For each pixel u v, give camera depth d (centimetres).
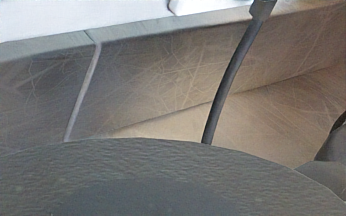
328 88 65.8
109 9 33.6
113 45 42.8
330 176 11.4
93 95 44.9
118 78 45.5
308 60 64.0
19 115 41.2
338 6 60.6
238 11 51.7
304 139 58.5
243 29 52.2
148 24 45.6
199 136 53.0
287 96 61.9
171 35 46.3
